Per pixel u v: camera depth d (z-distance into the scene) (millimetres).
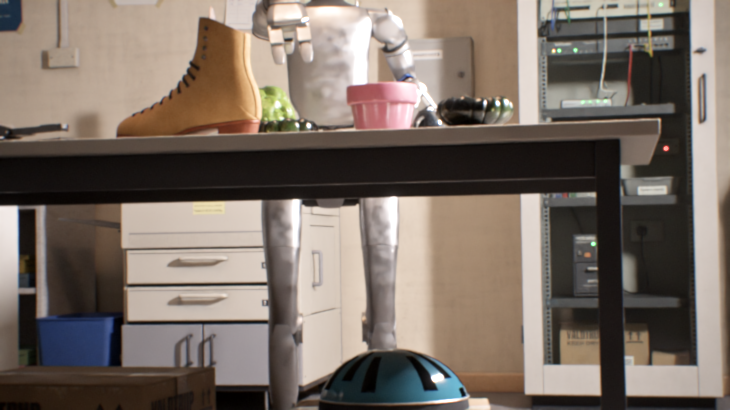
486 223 4806
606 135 2021
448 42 4749
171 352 4291
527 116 4226
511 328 4781
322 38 3043
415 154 2136
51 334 4397
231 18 5002
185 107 2279
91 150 2182
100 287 5090
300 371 4206
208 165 2203
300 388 4225
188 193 2901
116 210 5084
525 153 2101
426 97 2875
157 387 2460
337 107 3053
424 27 4866
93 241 5035
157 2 5067
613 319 2062
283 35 2733
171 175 2216
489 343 4795
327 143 2105
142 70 5075
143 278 4314
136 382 2440
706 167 4116
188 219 4289
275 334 3037
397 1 4888
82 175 2246
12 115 5174
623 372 2057
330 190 2839
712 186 4112
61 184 2253
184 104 2280
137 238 4321
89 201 2945
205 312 4271
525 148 2101
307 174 2170
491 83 4813
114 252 5082
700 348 4109
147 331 4308
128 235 4328
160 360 4297
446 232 4834
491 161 2112
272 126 2451
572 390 4181
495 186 2770
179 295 4255
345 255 4906
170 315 4294
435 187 2794
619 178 2065
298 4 2677
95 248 5053
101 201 2939
